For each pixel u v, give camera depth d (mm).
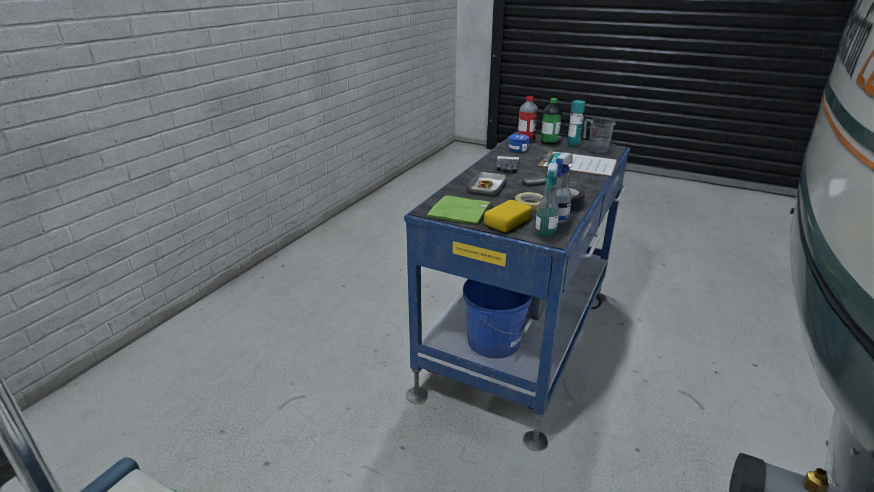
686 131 4479
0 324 2104
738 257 3420
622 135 4738
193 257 2884
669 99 4444
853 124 492
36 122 2059
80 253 2326
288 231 3544
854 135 483
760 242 3603
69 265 2295
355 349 2605
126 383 2394
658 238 3654
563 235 1747
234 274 3187
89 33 2159
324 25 3411
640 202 4200
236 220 3105
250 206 3181
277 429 2160
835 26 3737
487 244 1776
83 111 2206
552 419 2209
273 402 2292
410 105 4630
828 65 3848
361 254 3450
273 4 2992
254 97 3019
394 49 4205
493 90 5093
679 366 2499
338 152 3846
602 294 3020
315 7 3300
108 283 2475
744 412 2244
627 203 4182
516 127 5184
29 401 2272
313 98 3472
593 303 2835
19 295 2143
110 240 2437
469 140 5552
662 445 2090
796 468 1996
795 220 696
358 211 4042
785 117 4108
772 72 4031
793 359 2543
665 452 2061
